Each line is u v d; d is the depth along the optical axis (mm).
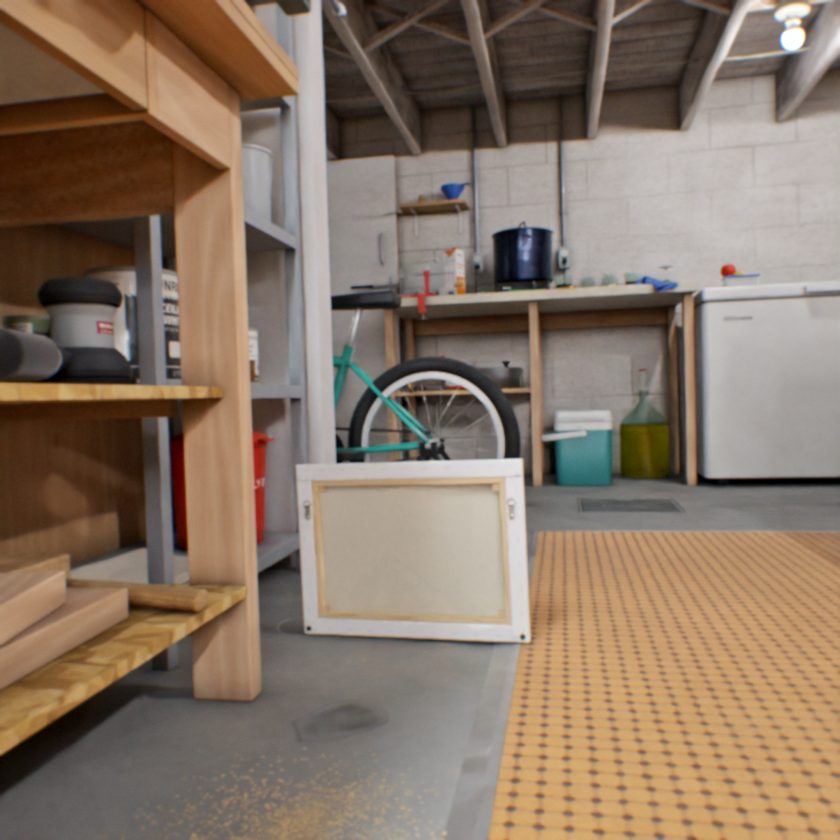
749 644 1210
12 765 887
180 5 824
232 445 1045
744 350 3145
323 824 744
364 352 4043
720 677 1075
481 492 1271
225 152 1013
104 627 848
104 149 1067
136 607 950
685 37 3258
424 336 4043
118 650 784
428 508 1298
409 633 1298
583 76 3627
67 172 1079
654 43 3305
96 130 1068
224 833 733
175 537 1815
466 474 1259
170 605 918
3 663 683
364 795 796
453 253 3452
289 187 1807
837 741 872
